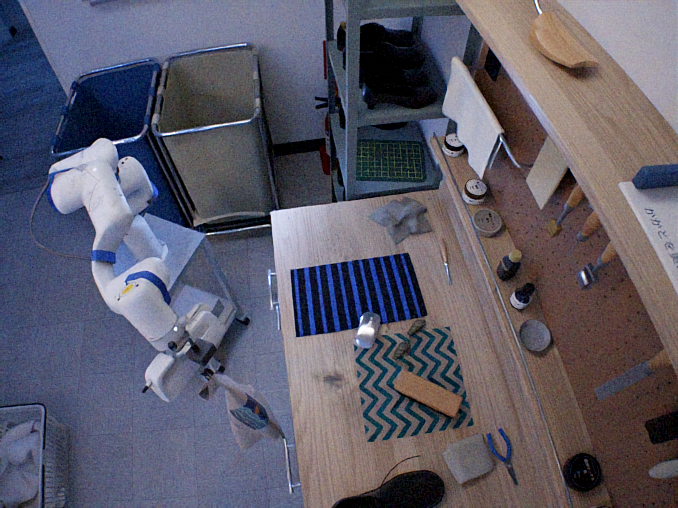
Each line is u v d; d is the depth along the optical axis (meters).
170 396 0.781
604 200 0.455
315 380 1.178
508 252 1.070
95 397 1.913
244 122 1.714
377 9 0.966
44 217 2.532
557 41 0.600
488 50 0.929
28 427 1.682
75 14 1.735
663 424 0.539
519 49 0.623
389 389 1.161
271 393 1.951
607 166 0.485
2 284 2.253
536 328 0.949
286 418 1.888
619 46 0.605
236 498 1.688
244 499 1.687
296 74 2.301
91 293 2.232
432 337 1.245
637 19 0.551
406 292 1.324
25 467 1.572
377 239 1.439
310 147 2.777
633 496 0.649
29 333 2.086
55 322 2.129
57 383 1.941
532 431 1.045
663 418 0.534
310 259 1.397
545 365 0.904
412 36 1.450
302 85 2.370
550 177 0.778
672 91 0.519
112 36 1.883
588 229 0.675
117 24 1.839
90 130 2.048
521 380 0.897
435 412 1.123
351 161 1.395
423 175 1.594
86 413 1.866
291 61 2.226
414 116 1.278
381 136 1.714
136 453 1.776
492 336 1.243
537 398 0.840
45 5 1.652
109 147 0.936
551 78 0.582
